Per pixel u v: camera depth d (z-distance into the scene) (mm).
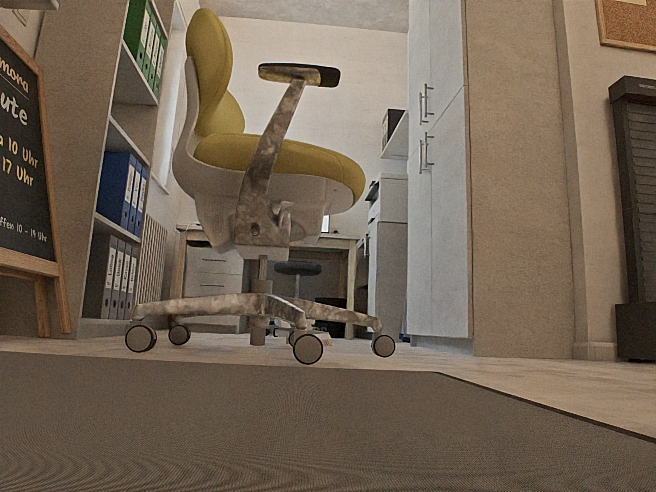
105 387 467
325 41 4272
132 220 1924
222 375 637
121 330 1883
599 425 382
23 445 242
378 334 1300
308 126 4100
